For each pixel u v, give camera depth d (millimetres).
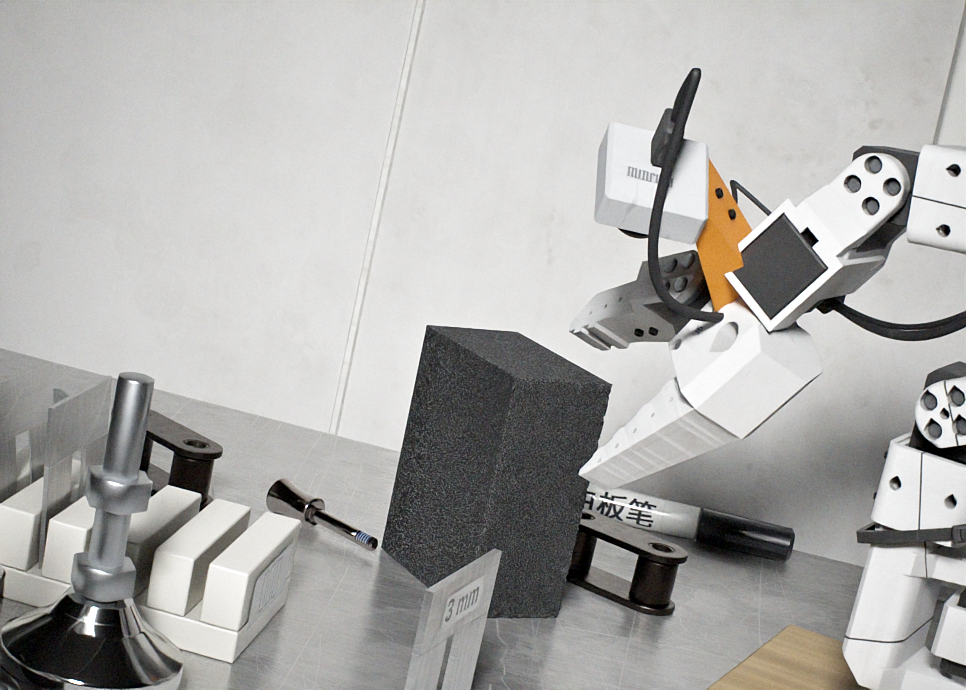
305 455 936
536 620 777
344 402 1025
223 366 1033
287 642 699
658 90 969
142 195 1025
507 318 1002
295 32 996
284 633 707
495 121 986
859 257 670
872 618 664
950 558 658
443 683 649
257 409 1033
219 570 662
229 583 663
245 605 667
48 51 1022
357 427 1026
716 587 867
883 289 965
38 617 619
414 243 1004
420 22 984
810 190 964
